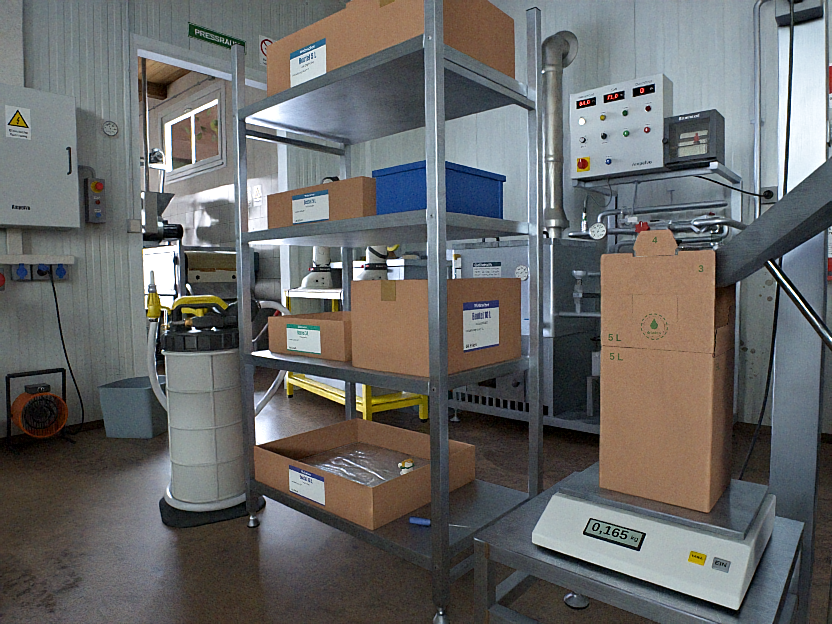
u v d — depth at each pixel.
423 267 3.584
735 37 2.558
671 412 0.869
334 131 1.767
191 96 6.122
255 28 3.522
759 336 2.574
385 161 4.158
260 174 5.285
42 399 2.496
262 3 3.554
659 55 2.799
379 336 1.307
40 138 2.474
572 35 3.103
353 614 1.248
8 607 1.259
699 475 0.844
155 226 5.000
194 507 1.735
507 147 3.445
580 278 2.501
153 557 1.513
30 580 1.382
